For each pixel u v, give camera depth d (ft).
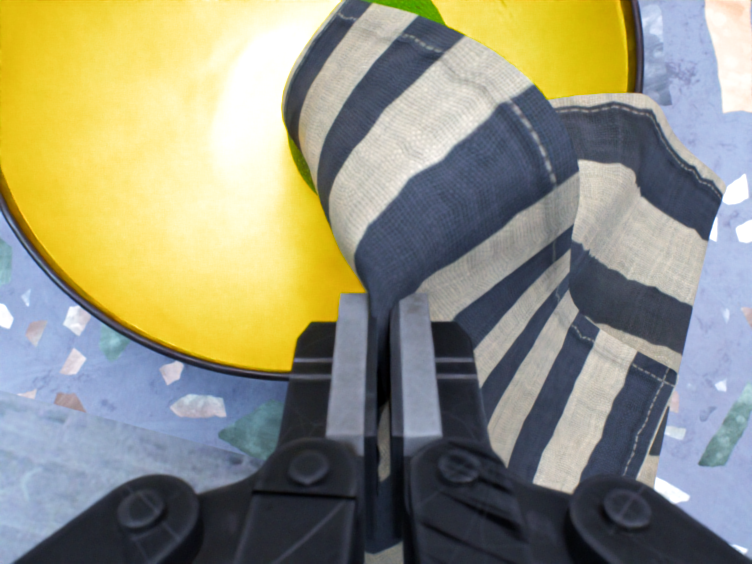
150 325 0.631
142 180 0.796
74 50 0.752
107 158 0.772
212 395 0.841
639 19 0.632
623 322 0.781
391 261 0.351
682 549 0.229
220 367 0.577
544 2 0.758
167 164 0.825
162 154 0.825
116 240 0.726
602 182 0.585
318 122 0.491
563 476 0.763
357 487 0.253
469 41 0.402
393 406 0.294
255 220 0.845
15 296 0.864
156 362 0.848
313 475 0.250
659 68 0.914
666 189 0.755
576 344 0.738
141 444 0.838
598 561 0.230
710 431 0.830
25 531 0.821
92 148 0.759
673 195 0.768
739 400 0.836
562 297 0.641
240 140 0.870
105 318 0.585
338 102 0.471
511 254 0.425
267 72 0.885
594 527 0.236
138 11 0.802
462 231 0.368
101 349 0.851
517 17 0.792
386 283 0.352
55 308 0.861
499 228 0.383
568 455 0.762
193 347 0.621
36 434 0.841
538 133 0.366
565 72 0.745
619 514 0.235
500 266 0.434
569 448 0.761
